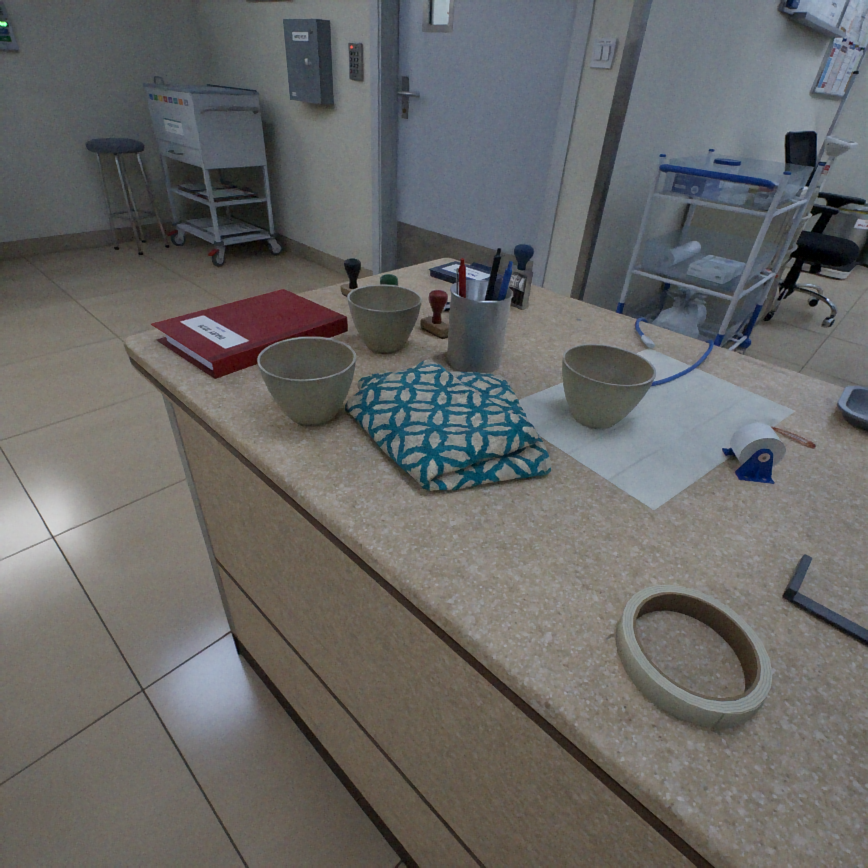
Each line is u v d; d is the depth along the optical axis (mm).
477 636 356
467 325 633
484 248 2619
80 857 849
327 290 892
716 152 2670
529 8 2025
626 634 341
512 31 2105
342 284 872
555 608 378
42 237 3291
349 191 3001
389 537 426
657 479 510
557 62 2031
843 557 438
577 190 2066
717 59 2218
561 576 403
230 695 1081
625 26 1736
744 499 493
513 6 2064
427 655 481
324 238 3340
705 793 283
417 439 489
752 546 442
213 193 3277
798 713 324
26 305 2651
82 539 1402
